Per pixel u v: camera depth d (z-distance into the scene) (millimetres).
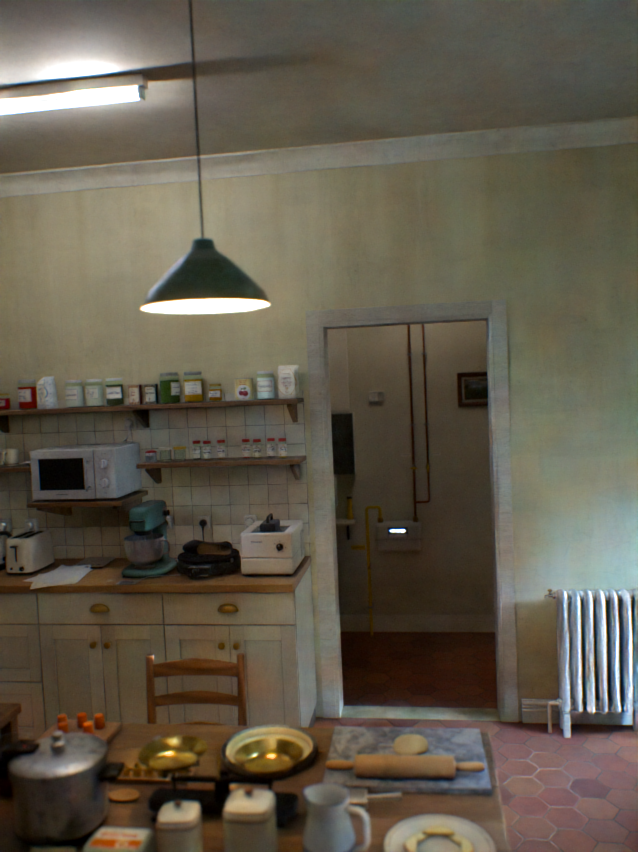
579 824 3108
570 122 3731
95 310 4247
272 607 3630
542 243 3879
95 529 4323
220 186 4100
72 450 3922
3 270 4311
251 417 4149
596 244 3841
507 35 2745
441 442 5453
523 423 3951
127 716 3784
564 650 3811
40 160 3968
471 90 3260
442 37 2737
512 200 3886
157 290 1840
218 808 1911
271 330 4111
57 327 4286
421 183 3946
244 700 2728
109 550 4319
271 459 3966
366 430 5525
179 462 4024
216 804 1912
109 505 3897
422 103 3388
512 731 3940
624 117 3694
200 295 1794
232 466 4182
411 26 2641
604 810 3199
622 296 3839
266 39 2691
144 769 2124
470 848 1717
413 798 1969
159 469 4215
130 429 4254
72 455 3923
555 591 3867
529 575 3997
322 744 2284
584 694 3915
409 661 4976
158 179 4132
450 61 2949
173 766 1935
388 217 3982
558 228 3863
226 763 2162
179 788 1993
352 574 5610
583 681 3916
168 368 4208
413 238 3970
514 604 4004
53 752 1872
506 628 4018
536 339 3914
